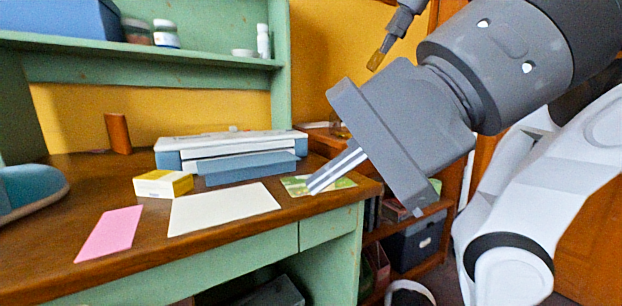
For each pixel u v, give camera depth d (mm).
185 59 602
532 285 372
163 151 408
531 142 442
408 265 1059
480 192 485
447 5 1289
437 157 142
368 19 1072
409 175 145
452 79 136
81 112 609
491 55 118
